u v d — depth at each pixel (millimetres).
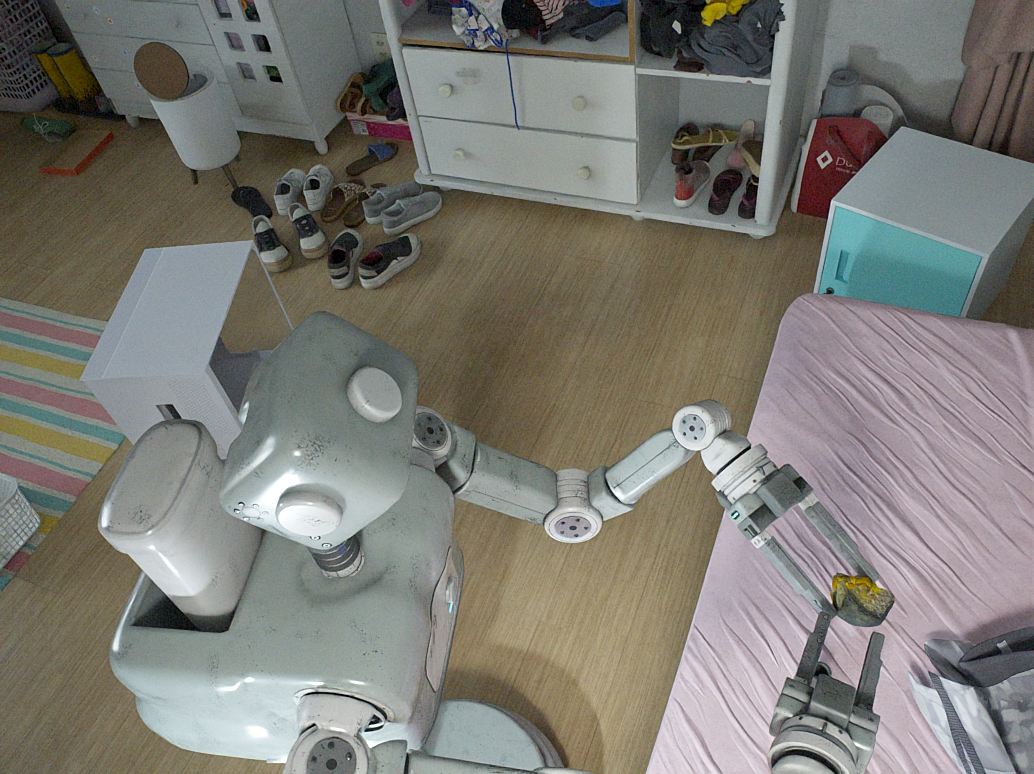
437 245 2763
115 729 1808
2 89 3733
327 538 642
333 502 599
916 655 1139
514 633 1833
